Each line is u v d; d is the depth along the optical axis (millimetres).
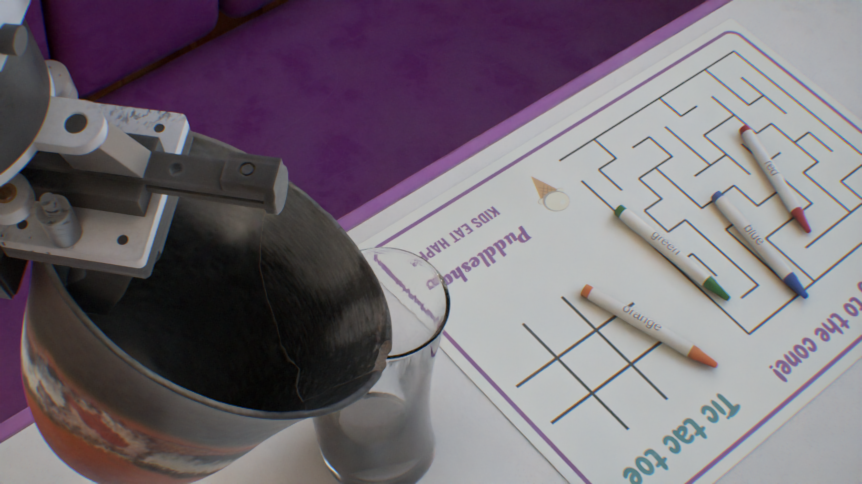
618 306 761
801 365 748
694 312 769
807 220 814
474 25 1330
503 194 820
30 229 337
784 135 858
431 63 1295
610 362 747
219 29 1445
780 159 845
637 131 855
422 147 1227
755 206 820
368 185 1198
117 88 1274
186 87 1267
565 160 838
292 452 708
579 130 854
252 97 1261
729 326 764
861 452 715
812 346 757
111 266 337
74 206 339
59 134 318
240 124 1239
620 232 804
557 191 823
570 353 750
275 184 323
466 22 1332
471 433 718
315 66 1288
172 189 333
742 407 731
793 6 938
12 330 1092
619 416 726
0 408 1046
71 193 333
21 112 308
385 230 800
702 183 830
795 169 840
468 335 756
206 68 1283
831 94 884
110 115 352
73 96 337
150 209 337
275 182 322
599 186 826
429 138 1234
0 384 1060
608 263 790
